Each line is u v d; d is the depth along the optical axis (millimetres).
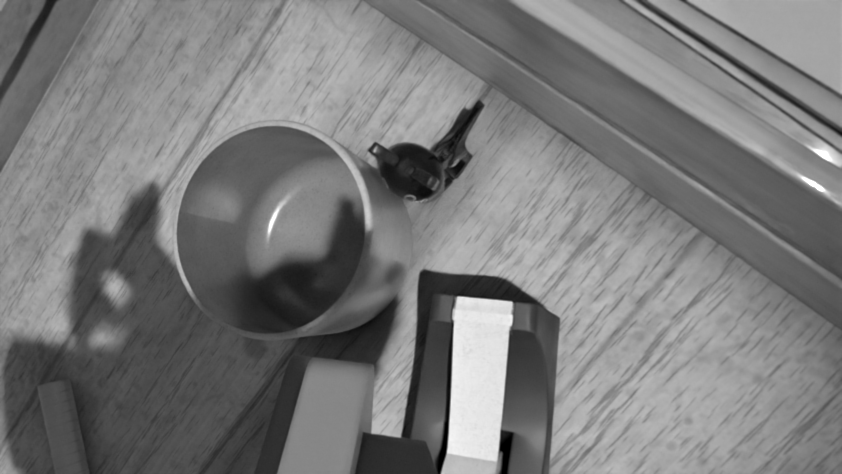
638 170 265
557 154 305
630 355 297
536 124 308
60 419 394
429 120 326
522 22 204
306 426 55
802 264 223
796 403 274
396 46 330
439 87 323
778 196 188
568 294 305
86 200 400
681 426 290
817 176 168
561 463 309
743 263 279
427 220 328
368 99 336
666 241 290
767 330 277
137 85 385
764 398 278
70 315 407
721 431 284
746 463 281
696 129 185
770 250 235
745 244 252
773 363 276
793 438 275
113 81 390
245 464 368
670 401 291
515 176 312
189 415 379
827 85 201
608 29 185
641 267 294
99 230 397
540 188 308
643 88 185
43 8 407
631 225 295
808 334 271
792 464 275
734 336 281
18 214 419
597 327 301
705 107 177
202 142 371
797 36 204
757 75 213
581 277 303
